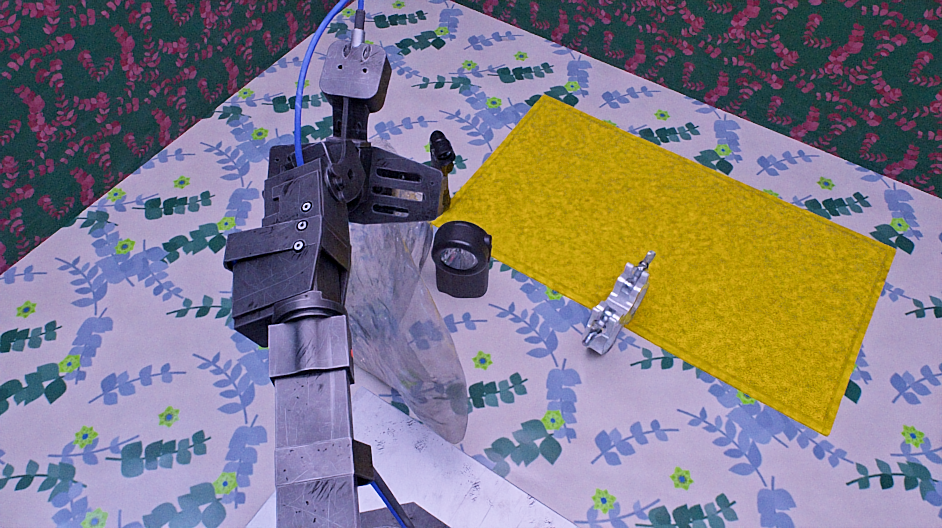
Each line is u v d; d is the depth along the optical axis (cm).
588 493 79.9
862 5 93.7
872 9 93.4
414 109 117.3
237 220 103.1
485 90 120.3
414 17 132.2
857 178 108.8
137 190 106.3
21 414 85.1
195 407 85.8
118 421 84.6
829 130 109.1
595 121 115.4
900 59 95.8
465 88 120.5
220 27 109.9
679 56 115.2
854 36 97.1
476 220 102.9
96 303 94.5
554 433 84.1
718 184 107.4
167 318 93.2
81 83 94.0
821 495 80.0
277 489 36.0
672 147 112.5
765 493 80.1
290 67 123.4
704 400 86.8
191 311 93.8
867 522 78.3
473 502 77.9
